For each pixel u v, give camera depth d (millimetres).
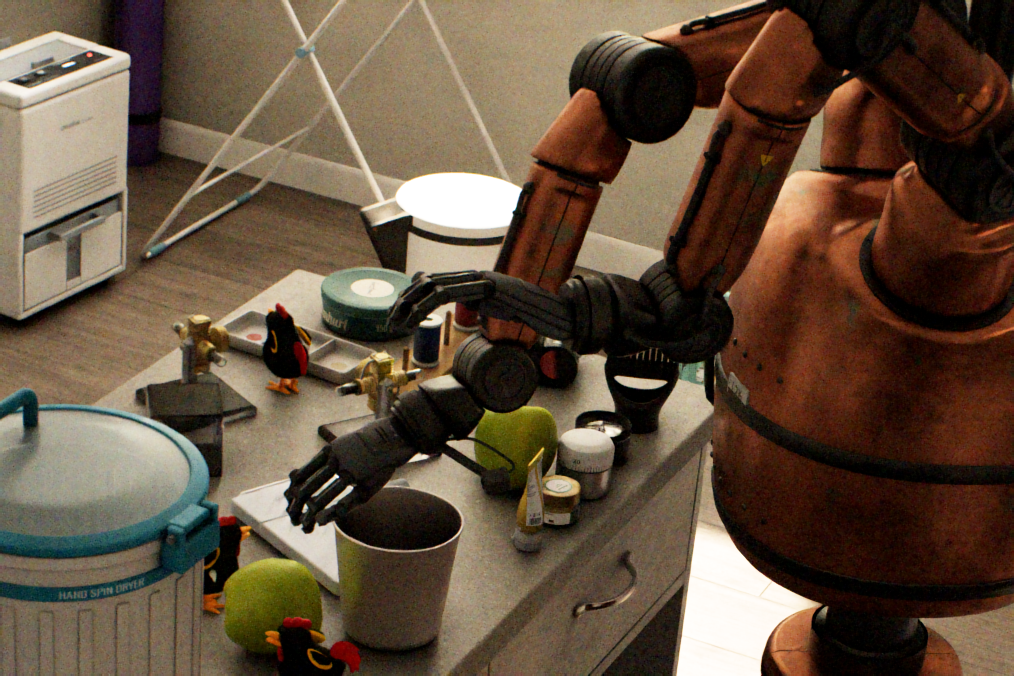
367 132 5735
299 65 5725
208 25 5770
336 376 3004
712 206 2059
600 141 2393
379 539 2570
